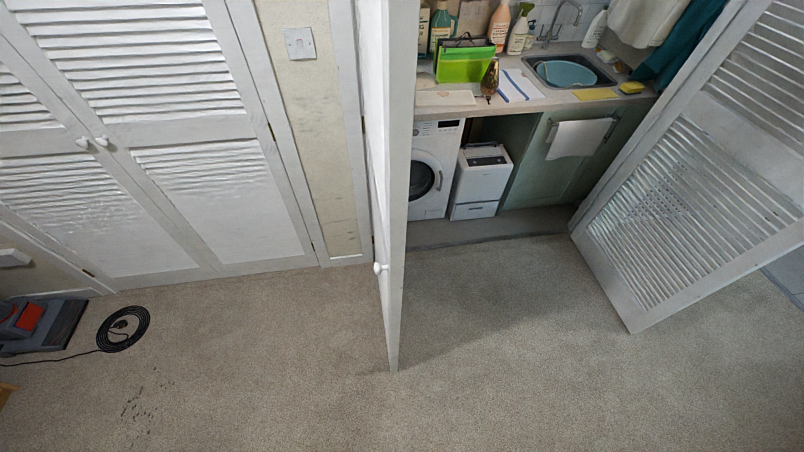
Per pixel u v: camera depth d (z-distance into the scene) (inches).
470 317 69.76
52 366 62.28
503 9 65.54
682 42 54.24
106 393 59.45
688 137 51.90
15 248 56.50
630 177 63.89
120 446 54.40
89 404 58.28
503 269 77.56
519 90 61.67
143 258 64.90
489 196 80.07
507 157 74.00
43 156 44.28
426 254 80.01
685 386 61.58
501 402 59.41
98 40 34.33
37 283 65.36
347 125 46.43
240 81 39.72
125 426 56.22
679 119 52.95
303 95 42.38
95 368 62.15
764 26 40.62
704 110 48.51
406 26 12.89
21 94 37.58
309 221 62.29
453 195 80.50
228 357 63.79
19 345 61.46
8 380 60.60
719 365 64.12
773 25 40.24
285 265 74.52
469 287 74.36
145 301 71.06
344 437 55.65
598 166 76.92
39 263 60.62
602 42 75.86
